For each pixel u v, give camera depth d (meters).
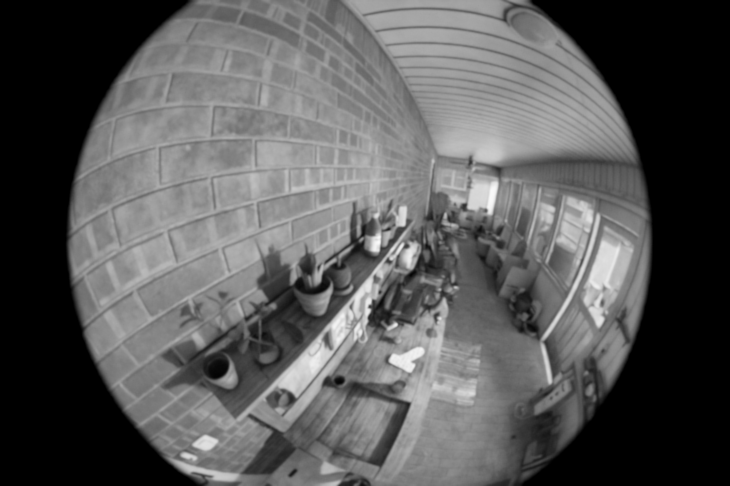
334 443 0.467
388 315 1.196
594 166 0.671
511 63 0.395
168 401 0.111
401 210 1.228
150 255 0.157
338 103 0.514
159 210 0.165
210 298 0.282
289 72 0.304
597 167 0.612
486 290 2.922
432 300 1.478
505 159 3.374
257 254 0.391
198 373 0.216
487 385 1.239
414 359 0.942
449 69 0.745
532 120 0.927
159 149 0.135
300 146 0.434
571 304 1.148
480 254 4.287
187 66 0.097
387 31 0.483
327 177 0.578
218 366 0.239
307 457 0.491
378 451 0.429
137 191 0.117
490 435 0.649
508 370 1.323
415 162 1.943
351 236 0.834
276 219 0.425
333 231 0.686
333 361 0.819
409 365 0.897
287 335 0.398
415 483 0.389
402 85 1.067
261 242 0.396
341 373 0.851
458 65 0.661
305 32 0.262
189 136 0.178
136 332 0.107
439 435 0.850
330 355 0.796
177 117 0.140
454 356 1.719
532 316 1.902
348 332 0.958
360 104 0.640
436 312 1.326
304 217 0.522
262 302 0.340
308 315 0.474
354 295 0.574
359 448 0.447
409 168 1.690
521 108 0.840
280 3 0.131
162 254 0.180
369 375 0.846
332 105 0.494
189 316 0.232
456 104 1.315
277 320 0.440
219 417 0.238
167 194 0.174
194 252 0.243
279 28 0.196
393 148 1.130
